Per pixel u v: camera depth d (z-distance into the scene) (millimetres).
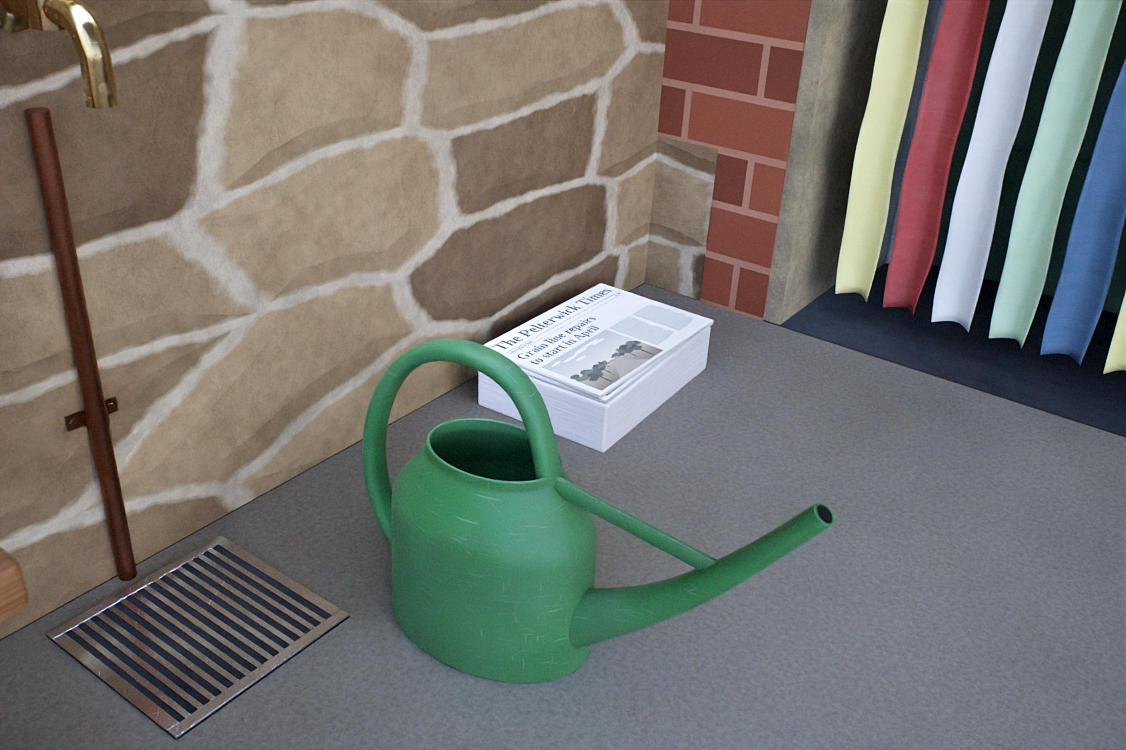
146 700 925
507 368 890
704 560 858
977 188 1481
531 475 1027
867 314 1728
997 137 1442
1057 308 1466
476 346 905
